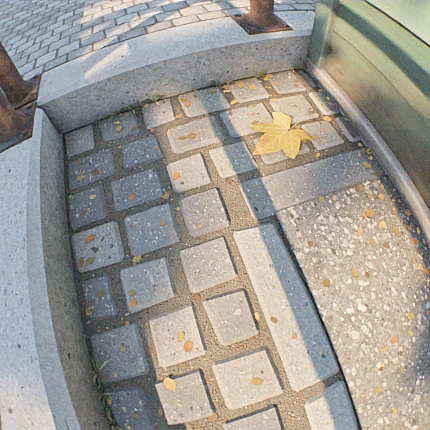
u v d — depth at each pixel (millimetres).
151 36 632
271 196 549
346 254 488
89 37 676
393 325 426
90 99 619
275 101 656
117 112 682
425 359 389
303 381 406
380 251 484
